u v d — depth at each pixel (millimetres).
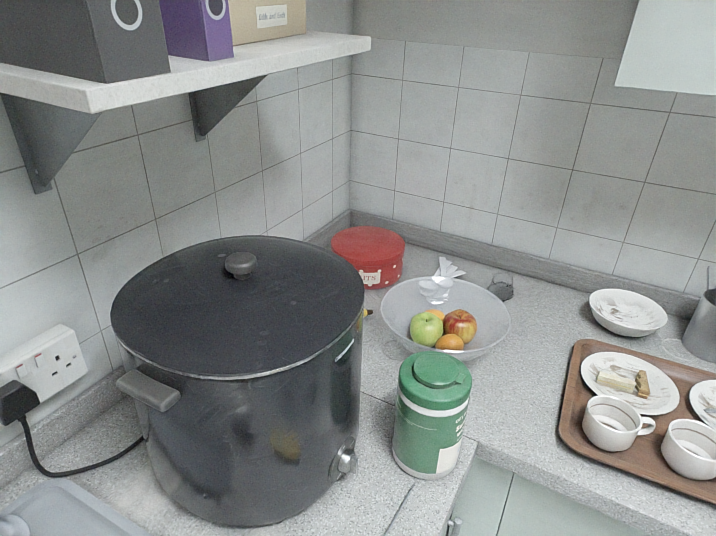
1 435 757
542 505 893
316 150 1290
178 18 541
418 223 1446
